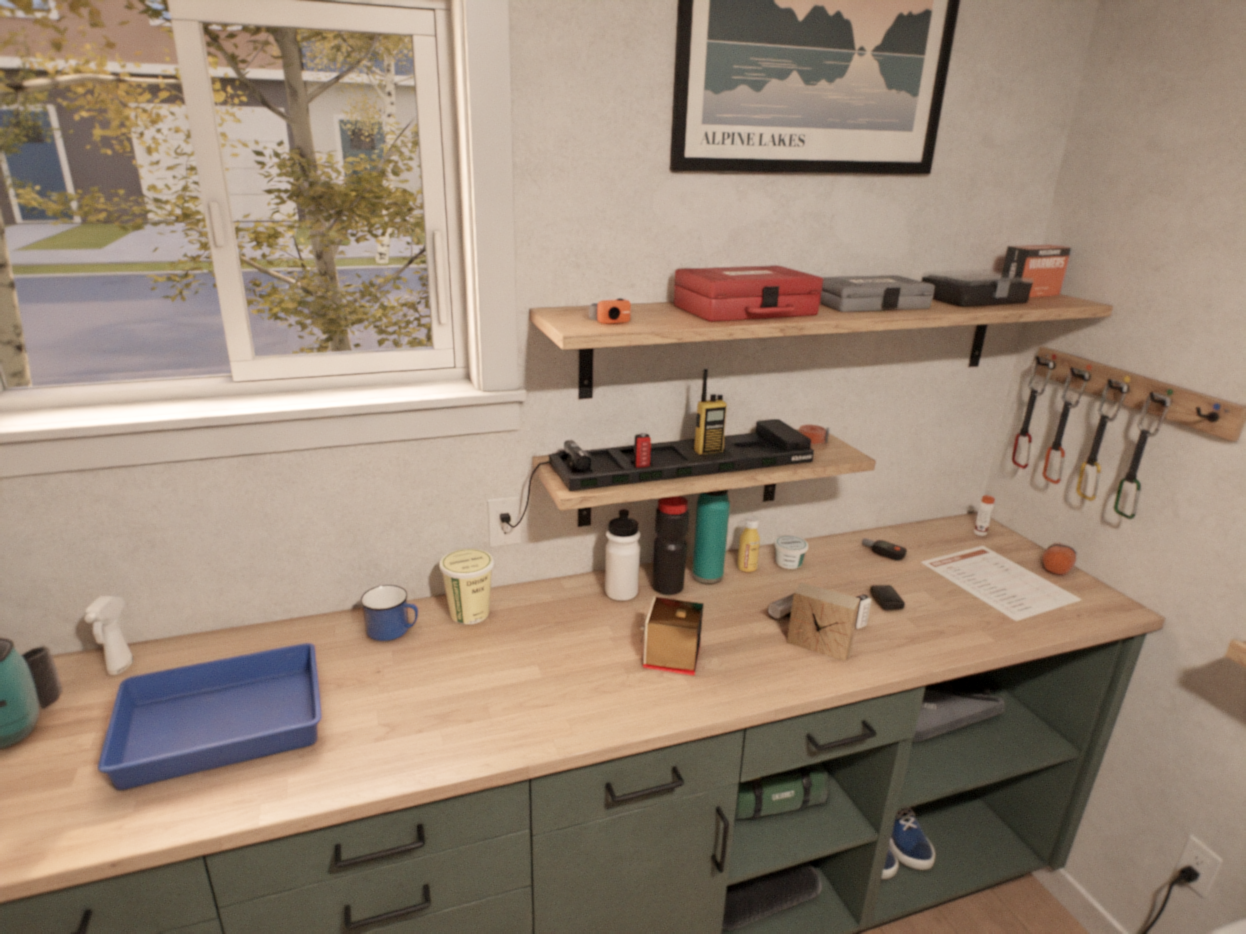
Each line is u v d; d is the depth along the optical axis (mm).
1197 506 1636
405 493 1623
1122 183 1714
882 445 2001
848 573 1869
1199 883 1715
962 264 1868
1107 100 1725
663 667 1512
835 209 1701
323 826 1185
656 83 1476
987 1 1633
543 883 1427
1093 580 1867
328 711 1379
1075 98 1795
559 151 1465
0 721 1243
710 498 1731
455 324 1614
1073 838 2019
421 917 1359
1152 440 1713
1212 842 1683
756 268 1613
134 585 1511
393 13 1369
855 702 1522
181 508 1485
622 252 1580
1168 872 1787
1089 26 1736
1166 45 1593
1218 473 1589
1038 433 1997
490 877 1377
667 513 1686
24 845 1107
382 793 1211
